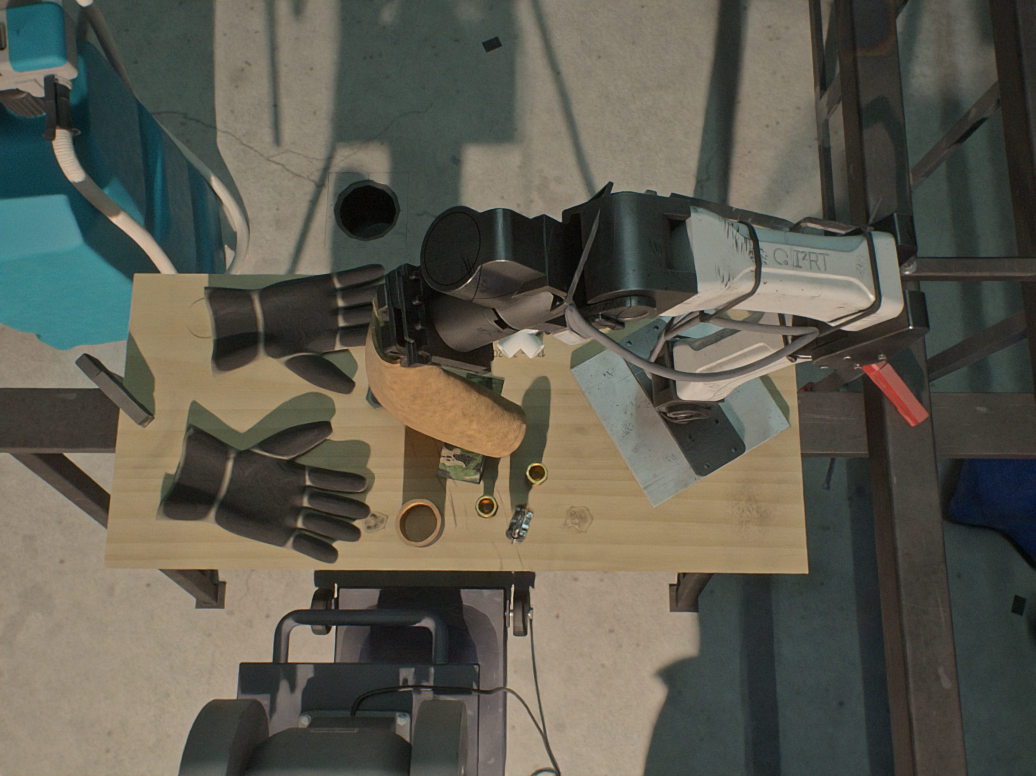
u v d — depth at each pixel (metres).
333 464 1.072
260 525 1.040
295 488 1.047
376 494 1.063
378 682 1.163
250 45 2.208
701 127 2.146
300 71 2.191
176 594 1.924
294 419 1.084
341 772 0.970
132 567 1.048
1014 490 1.652
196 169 2.031
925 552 1.001
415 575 1.926
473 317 0.622
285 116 2.166
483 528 1.053
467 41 2.204
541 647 1.891
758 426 1.065
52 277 1.631
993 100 1.334
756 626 1.895
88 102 1.453
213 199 2.074
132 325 1.112
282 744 0.993
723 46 2.192
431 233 0.560
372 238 2.104
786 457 1.067
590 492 1.061
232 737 0.966
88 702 1.878
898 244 0.632
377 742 0.995
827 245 0.611
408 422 0.916
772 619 1.898
